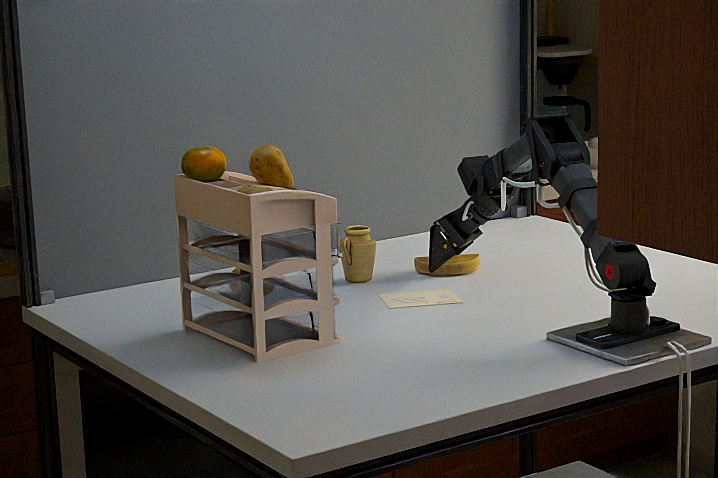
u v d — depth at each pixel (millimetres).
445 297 2898
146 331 2730
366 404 2307
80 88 2920
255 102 3147
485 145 3520
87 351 2676
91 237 2990
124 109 2981
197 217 2620
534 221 3544
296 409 2294
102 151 2970
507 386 2373
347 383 2409
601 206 1070
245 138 3149
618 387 2434
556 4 4542
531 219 3566
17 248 2900
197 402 2338
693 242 1001
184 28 3024
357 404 2308
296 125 3215
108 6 2923
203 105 3079
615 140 1048
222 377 2456
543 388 2359
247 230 2486
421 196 3440
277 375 2459
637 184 1036
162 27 2996
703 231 991
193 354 2585
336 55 3240
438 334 2661
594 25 4418
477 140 3504
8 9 2787
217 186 2548
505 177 2869
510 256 3213
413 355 2545
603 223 1071
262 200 2477
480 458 3950
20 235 2875
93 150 2959
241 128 3139
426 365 2489
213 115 3096
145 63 2989
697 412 4308
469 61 3448
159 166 3047
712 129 971
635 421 4257
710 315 2732
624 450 4348
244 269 2519
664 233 1022
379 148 3349
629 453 4362
